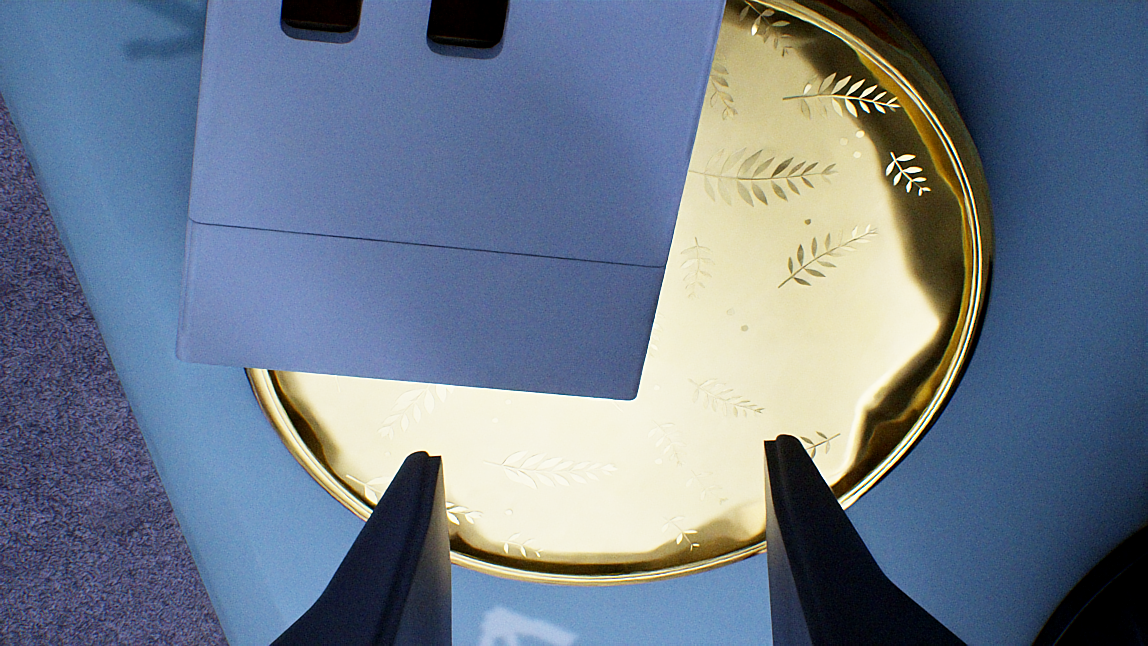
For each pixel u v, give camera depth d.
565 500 0.291
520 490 0.289
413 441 0.284
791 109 0.262
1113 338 0.300
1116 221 0.290
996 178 0.285
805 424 0.287
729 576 0.317
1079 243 0.292
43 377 1.345
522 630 0.320
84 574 1.427
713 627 0.322
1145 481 0.314
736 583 0.318
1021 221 0.289
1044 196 0.287
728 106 0.261
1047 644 0.324
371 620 0.182
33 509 1.397
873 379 0.284
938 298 0.279
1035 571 0.321
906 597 0.181
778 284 0.275
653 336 0.277
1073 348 0.300
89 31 0.265
